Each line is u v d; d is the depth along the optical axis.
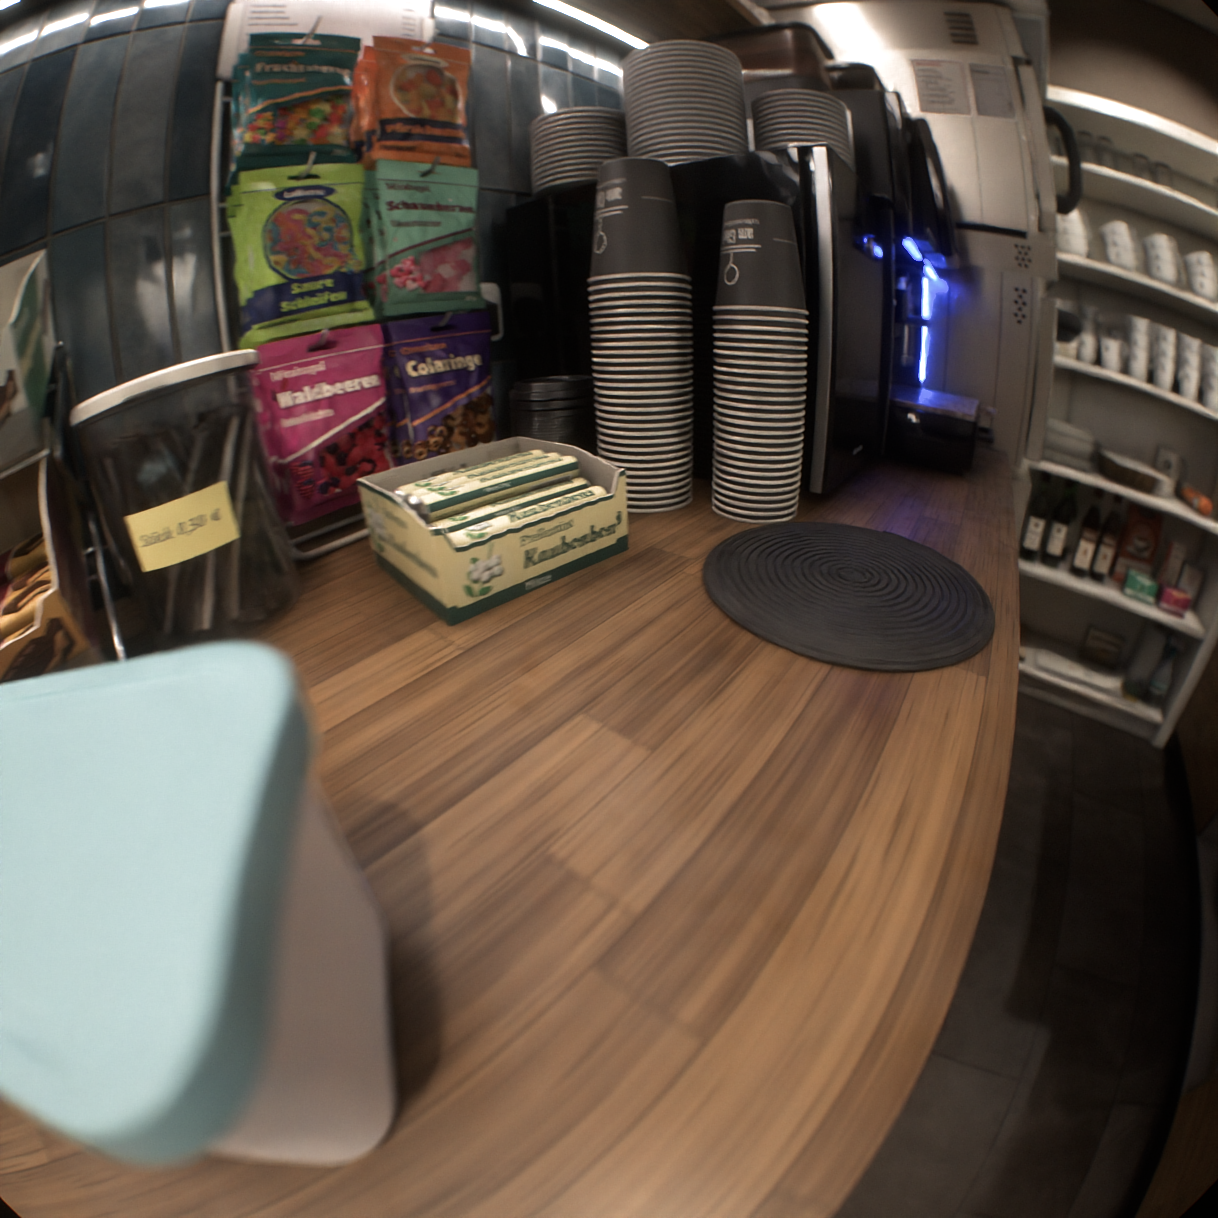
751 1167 0.070
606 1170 0.074
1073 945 0.649
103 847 0.054
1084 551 1.161
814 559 0.352
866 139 0.415
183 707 0.089
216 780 0.070
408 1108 0.087
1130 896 0.674
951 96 0.462
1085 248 0.802
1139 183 0.509
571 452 0.399
